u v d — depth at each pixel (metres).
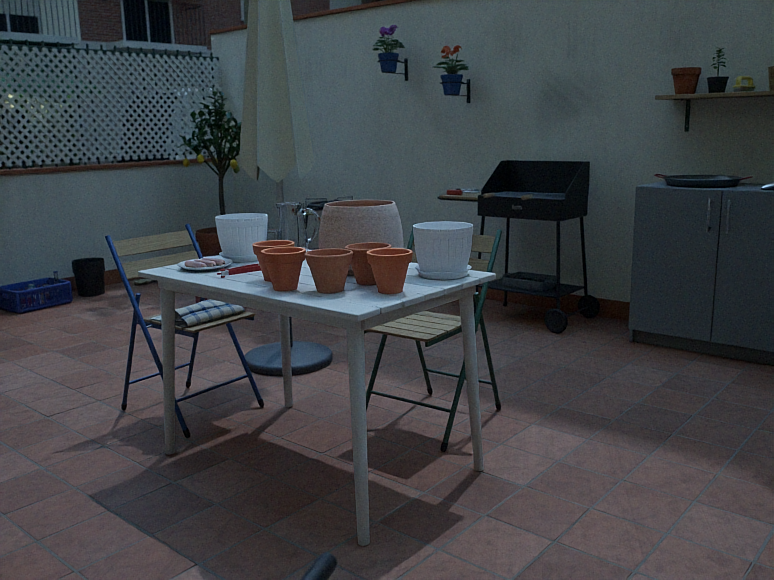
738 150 3.994
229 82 6.679
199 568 2.081
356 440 2.123
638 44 4.240
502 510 2.362
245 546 2.189
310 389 3.511
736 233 3.646
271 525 2.307
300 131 3.649
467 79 5.030
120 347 4.266
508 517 2.319
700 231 3.759
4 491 2.555
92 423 3.151
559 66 4.582
